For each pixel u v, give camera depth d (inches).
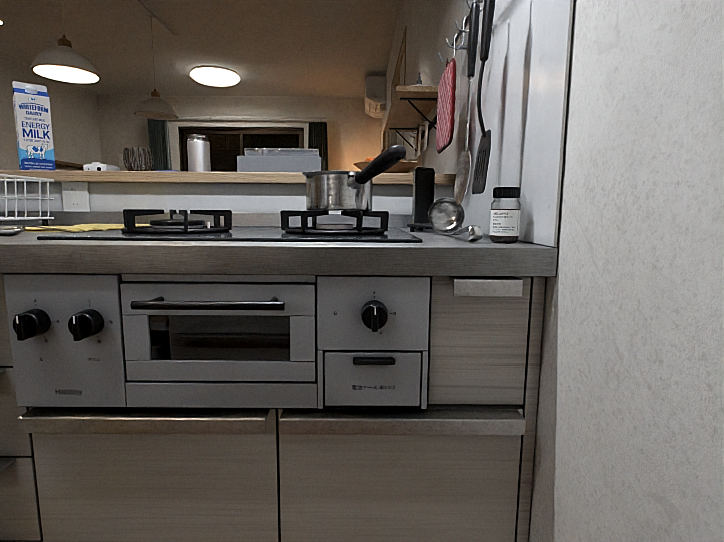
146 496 26.76
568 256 22.56
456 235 34.92
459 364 25.73
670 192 15.16
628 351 17.47
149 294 24.15
